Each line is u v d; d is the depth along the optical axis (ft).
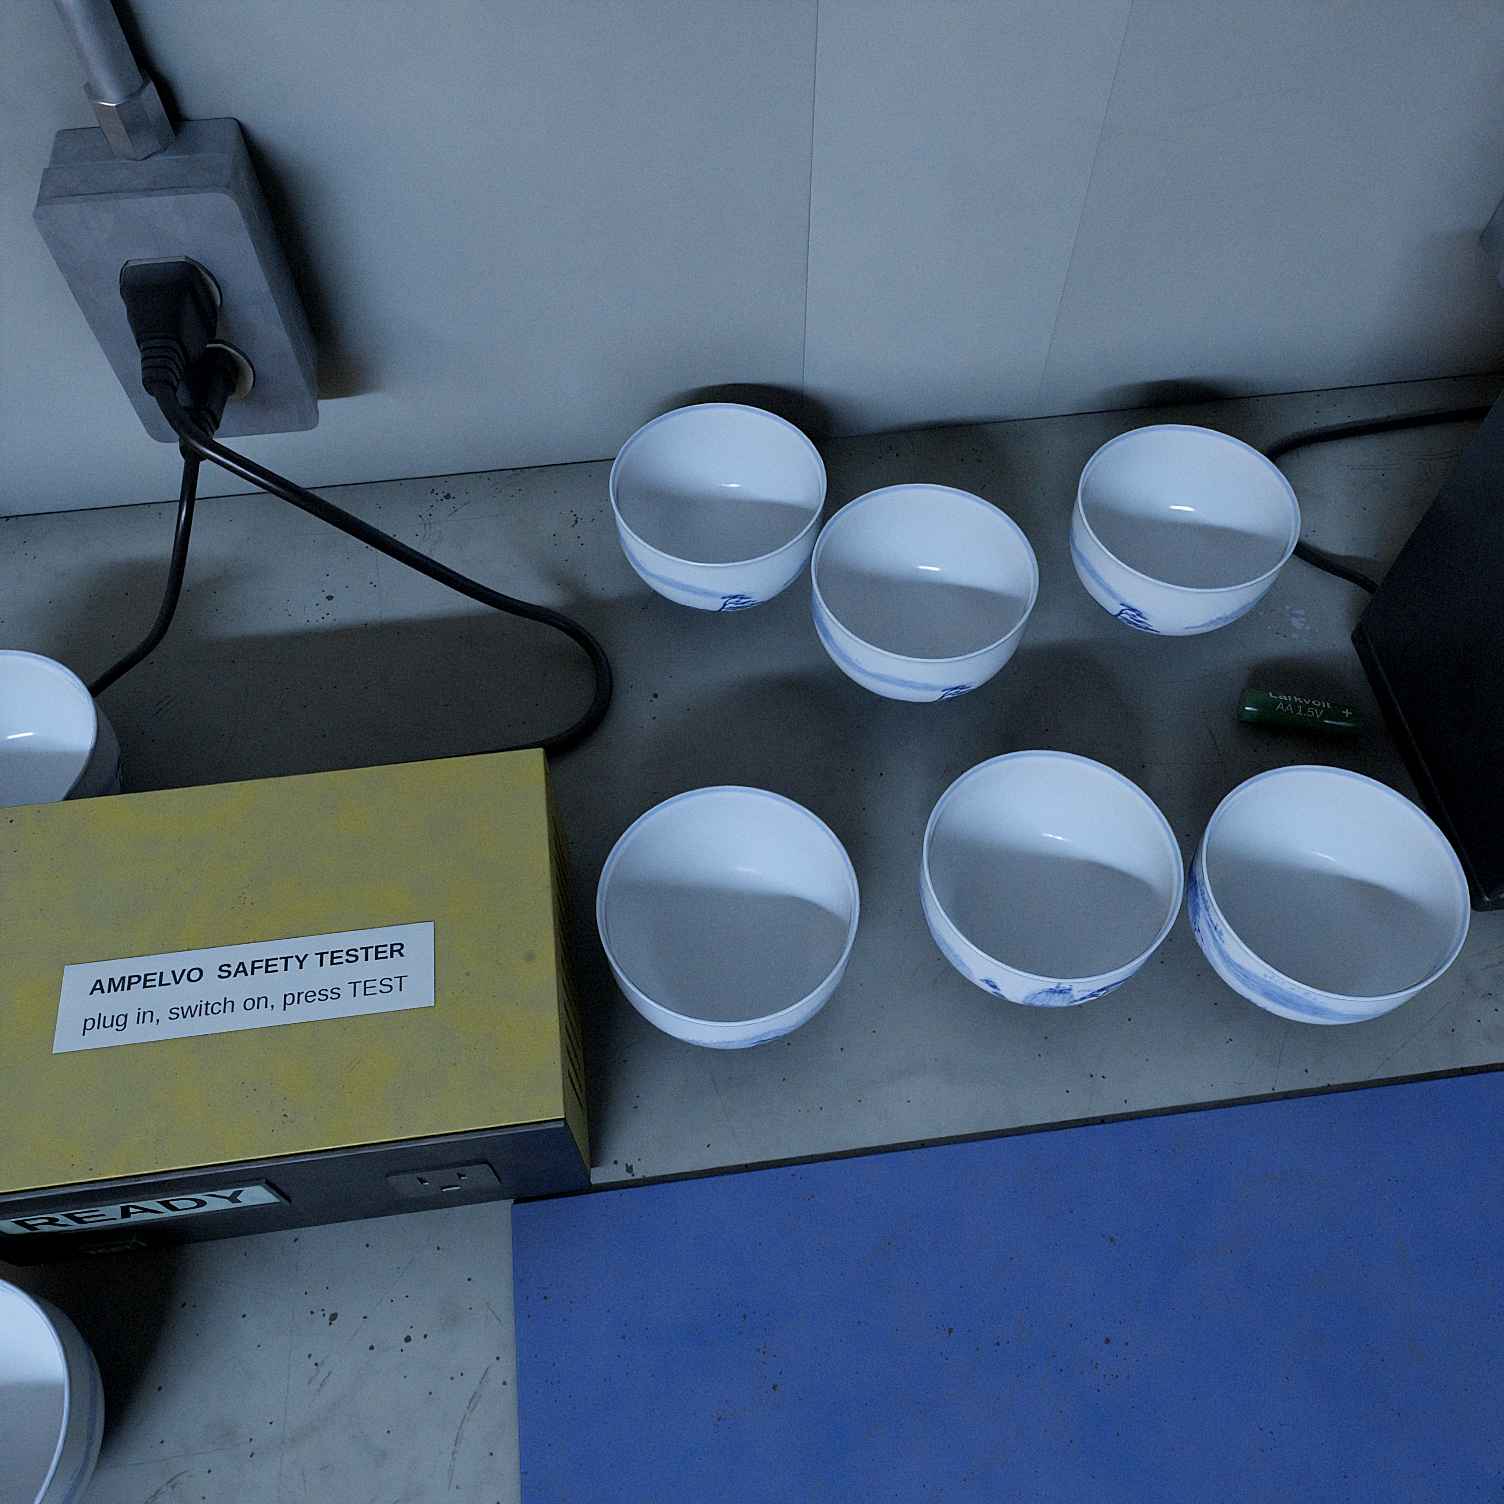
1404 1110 1.658
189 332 1.613
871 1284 1.552
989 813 1.787
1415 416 2.257
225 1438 1.478
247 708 1.968
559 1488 1.445
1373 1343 1.522
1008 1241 1.577
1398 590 1.856
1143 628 1.952
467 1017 1.434
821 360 2.106
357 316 1.923
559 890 1.627
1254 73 1.787
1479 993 1.748
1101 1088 1.681
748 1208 1.595
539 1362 1.508
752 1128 1.654
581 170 1.774
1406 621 1.845
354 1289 1.557
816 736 1.946
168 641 2.029
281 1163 1.356
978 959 1.582
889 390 2.180
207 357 1.722
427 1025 1.429
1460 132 1.910
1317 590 2.087
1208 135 1.858
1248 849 1.794
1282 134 1.873
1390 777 1.914
